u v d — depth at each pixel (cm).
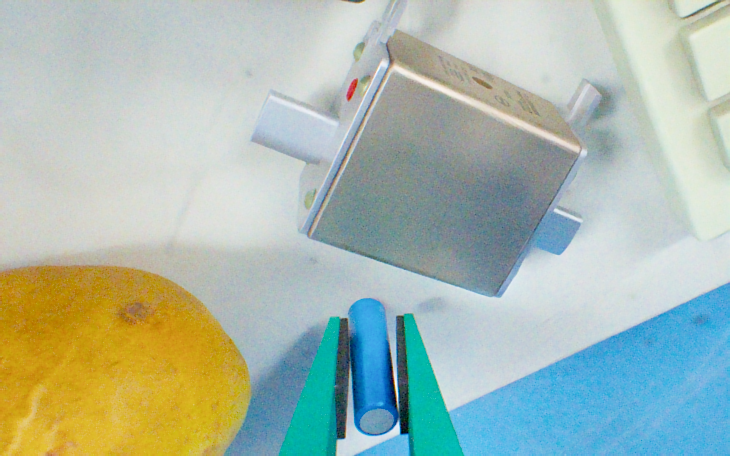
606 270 23.4
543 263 22.7
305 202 16.9
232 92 18.0
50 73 16.8
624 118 21.1
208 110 18.1
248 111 18.3
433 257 18.2
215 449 16.5
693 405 23.3
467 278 18.7
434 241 18.0
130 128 17.8
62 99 17.2
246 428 22.7
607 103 20.7
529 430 24.6
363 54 17.6
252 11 17.3
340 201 16.9
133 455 14.7
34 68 16.7
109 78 17.2
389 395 18.4
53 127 17.4
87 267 16.9
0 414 14.0
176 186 18.7
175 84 17.6
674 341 25.6
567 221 20.2
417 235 17.8
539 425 24.6
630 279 23.8
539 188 18.0
